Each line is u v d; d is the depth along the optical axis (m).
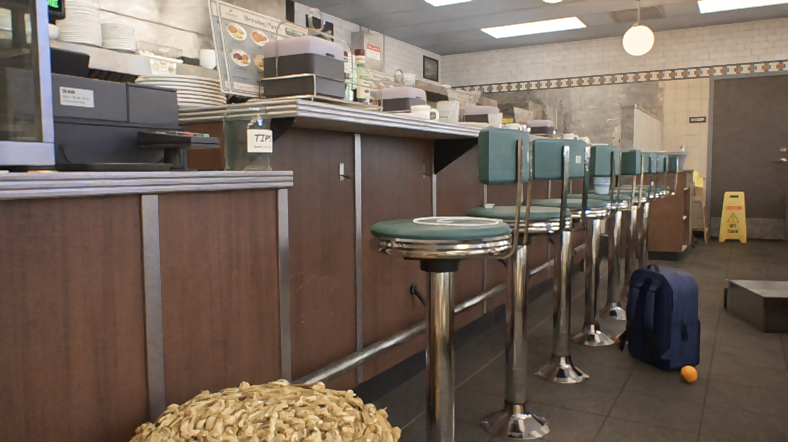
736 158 7.651
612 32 8.029
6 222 0.919
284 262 1.470
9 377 0.930
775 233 7.494
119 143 1.303
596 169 2.403
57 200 0.986
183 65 4.363
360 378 2.227
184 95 1.733
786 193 7.409
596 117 8.460
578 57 8.527
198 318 1.251
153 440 0.960
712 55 7.696
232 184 1.293
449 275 1.547
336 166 2.066
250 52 1.792
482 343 3.176
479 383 2.584
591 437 2.057
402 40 8.438
